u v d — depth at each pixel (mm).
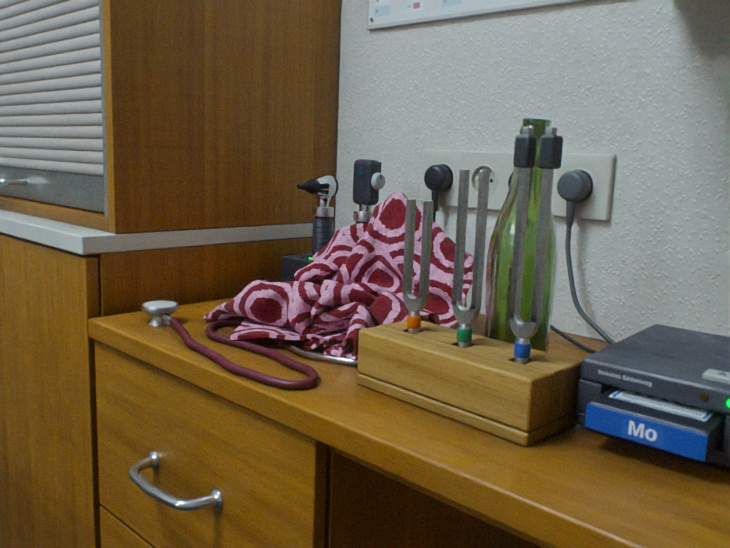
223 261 1027
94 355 903
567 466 498
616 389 552
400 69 1052
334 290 765
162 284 958
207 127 974
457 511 777
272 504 651
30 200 1146
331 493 618
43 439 1034
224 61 979
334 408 595
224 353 745
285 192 1094
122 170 892
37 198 1106
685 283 793
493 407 545
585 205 857
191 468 747
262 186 1060
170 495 711
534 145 544
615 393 542
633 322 839
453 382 572
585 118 856
